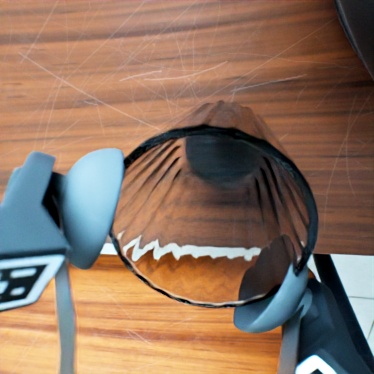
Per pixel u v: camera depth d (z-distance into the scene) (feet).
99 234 0.207
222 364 0.721
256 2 0.423
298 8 0.418
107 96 0.532
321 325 0.245
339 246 0.599
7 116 0.589
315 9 0.415
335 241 0.595
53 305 0.944
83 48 0.498
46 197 0.220
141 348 0.782
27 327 0.883
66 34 0.492
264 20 0.432
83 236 0.208
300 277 0.256
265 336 0.772
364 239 0.581
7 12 0.493
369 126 0.477
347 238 0.587
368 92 0.454
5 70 0.543
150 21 0.460
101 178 0.214
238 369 0.707
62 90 0.541
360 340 0.724
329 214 0.568
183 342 0.783
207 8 0.437
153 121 0.539
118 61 0.498
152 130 0.548
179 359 0.744
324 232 0.589
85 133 0.576
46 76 0.534
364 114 0.470
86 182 0.213
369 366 0.673
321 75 0.453
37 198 0.172
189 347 0.769
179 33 0.460
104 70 0.510
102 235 0.208
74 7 0.470
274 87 0.474
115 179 0.215
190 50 0.469
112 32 0.477
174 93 0.507
